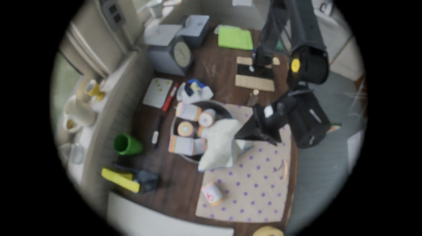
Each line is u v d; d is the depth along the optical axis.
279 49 0.697
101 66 0.358
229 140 0.367
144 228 0.289
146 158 0.437
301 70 0.177
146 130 0.490
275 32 0.348
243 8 1.296
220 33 0.745
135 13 0.426
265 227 0.294
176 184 0.395
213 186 0.354
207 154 0.362
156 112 0.527
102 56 0.337
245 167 0.416
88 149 0.279
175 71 0.583
